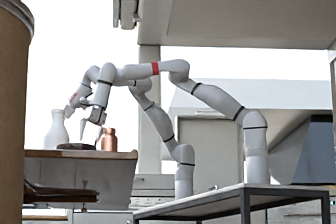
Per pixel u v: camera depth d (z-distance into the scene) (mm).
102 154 1783
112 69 2804
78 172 2010
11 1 1235
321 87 7231
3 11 1223
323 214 2544
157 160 4806
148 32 4765
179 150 3355
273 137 8518
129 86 3279
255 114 2719
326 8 4304
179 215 3499
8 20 1236
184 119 4808
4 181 1180
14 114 1238
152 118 3312
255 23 4570
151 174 4020
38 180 2195
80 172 2009
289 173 7213
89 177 2106
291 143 7785
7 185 1189
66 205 2948
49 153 1772
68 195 2582
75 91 3043
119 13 4695
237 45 5043
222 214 3311
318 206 4065
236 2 4217
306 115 7370
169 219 3497
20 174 1263
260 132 2699
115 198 2650
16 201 1228
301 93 7173
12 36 1247
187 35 4796
